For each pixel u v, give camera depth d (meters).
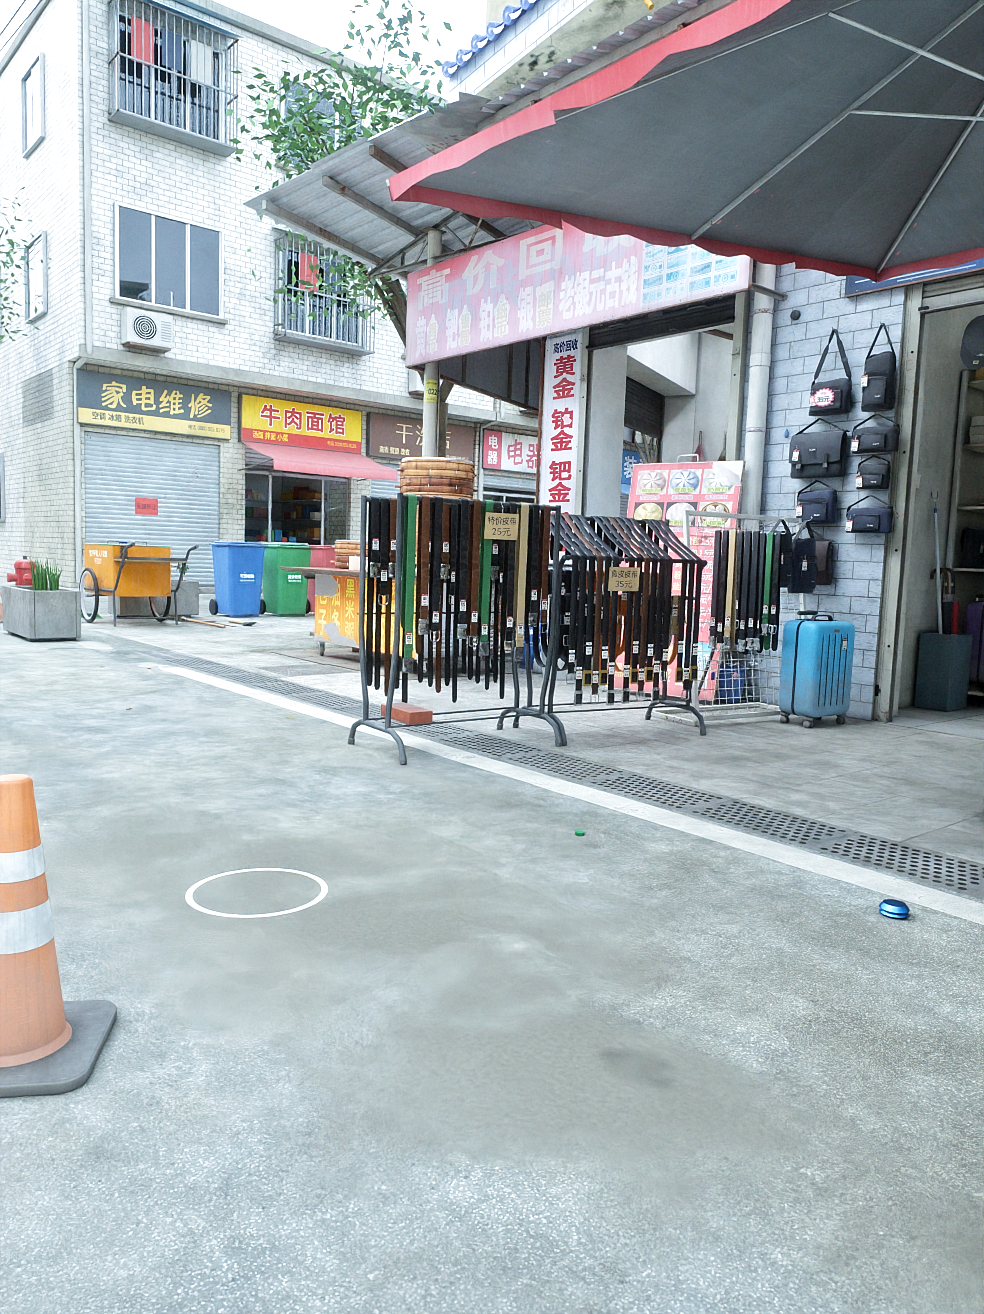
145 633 8.731
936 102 3.367
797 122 3.257
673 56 2.364
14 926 1.466
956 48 3.106
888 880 2.540
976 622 5.817
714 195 3.600
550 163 3.088
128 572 9.324
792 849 2.788
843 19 2.741
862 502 5.181
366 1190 1.237
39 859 1.501
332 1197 1.221
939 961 2.027
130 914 2.126
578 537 4.376
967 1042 1.682
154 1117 1.378
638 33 5.205
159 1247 1.124
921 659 5.728
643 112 2.959
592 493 6.834
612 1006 1.770
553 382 6.976
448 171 2.985
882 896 2.416
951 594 5.998
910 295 4.952
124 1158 1.284
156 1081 1.470
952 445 5.798
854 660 5.255
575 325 6.256
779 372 5.545
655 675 4.461
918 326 4.926
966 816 3.237
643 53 2.138
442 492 6.383
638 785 3.529
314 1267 1.101
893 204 4.101
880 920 2.251
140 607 10.427
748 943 2.087
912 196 4.093
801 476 5.351
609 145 3.074
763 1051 1.626
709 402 9.264
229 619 10.745
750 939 2.109
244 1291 1.062
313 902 2.234
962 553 6.037
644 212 3.574
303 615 11.621
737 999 1.816
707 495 5.666
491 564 4.302
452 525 4.160
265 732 4.268
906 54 3.077
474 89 6.817
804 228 4.083
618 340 6.446
